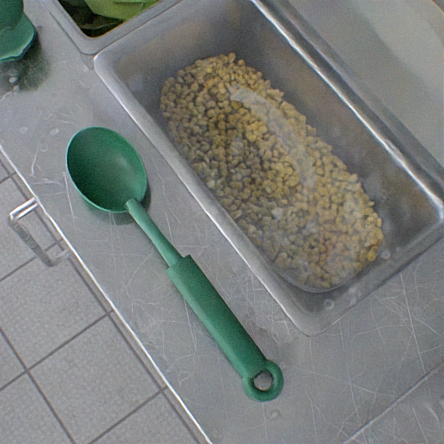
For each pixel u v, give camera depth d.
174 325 0.558
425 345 0.553
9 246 1.523
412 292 0.567
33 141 0.613
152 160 0.607
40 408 1.407
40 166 0.604
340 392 0.540
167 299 0.565
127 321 0.559
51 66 0.638
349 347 0.552
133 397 1.415
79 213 0.590
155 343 0.553
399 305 0.564
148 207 0.592
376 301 0.565
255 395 0.530
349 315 0.561
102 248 0.579
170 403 1.411
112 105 0.625
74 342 1.452
